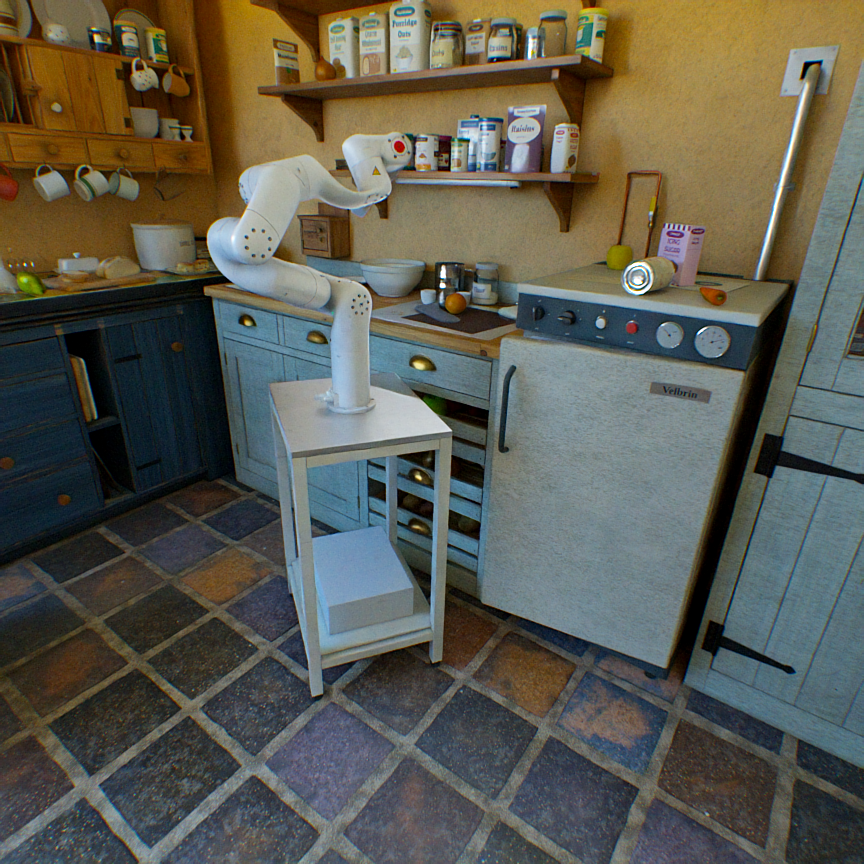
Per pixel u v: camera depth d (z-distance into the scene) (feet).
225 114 8.553
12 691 4.920
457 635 5.654
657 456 4.153
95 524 7.236
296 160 3.689
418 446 4.245
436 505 4.563
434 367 5.471
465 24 5.979
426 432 4.247
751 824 4.040
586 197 5.812
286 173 3.429
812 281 3.634
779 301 4.316
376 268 6.577
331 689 5.025
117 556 6.692
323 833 3.917
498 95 6.012
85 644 5.422
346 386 4.496
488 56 5.244
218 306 7.273
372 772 4.327
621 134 5.432
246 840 3.857
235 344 7.320
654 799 4.187
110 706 4.799
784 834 3.990
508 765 4.403
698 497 4.122
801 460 3.996
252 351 7.150
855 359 3.636
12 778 4.209
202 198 9.090
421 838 3.897
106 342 6.627
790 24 4.465
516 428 4.607
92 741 4.499
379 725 4.705
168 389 7.432
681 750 4.559
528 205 6.204
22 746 4.445
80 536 7.040
